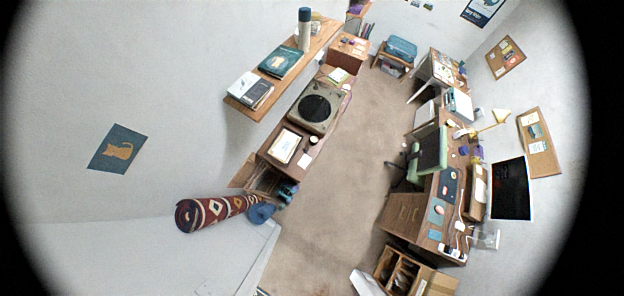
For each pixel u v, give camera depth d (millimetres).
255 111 504
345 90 1291
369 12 1987
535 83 451
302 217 1420
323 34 727
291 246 1277
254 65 610
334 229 1339
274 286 1069
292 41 700
